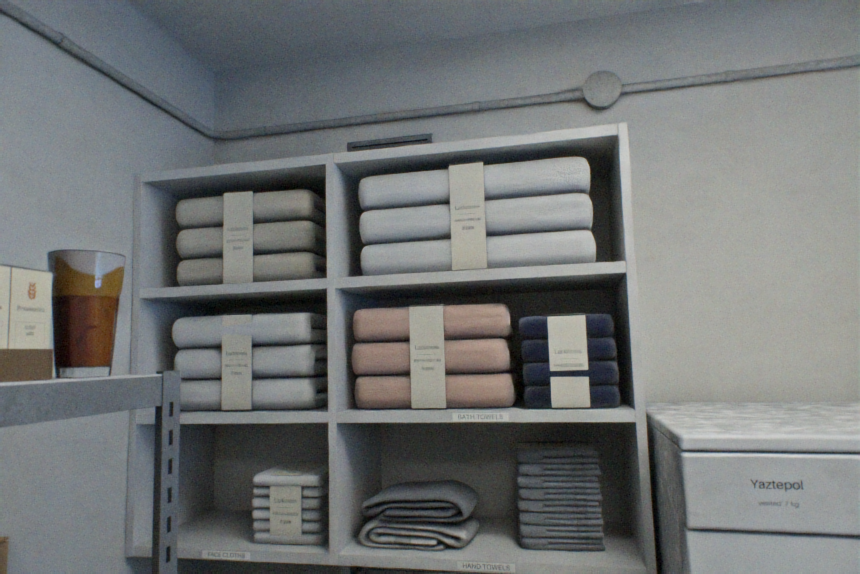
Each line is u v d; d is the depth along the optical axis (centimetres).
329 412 126.2
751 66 145.9
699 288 143.7
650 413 115.4
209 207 140.3
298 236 135.2
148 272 142.2
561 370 118.8
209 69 176.1
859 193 138.4
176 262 152.7
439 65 163.2
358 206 146.7
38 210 115.8
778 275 140.3
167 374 83.4
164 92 155.1
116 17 139.5
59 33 120.3
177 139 159.3
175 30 156.0
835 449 81.0
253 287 132.9
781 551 81.4
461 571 126.6
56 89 121.6
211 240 139.6
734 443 83.6
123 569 133.1
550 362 119.4
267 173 137.3
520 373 149.3
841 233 138.4
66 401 66.9
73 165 124.7
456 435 151.3
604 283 134.1
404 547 124.5
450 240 127.5
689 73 148.9
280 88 173.0
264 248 137.5
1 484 105.8
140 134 145.2
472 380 124.4
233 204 139.1
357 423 138.3
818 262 138.8
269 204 137.3
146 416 135.6
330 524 123.9
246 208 138.4
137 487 135.3
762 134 143.9
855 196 138.5
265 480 131.6
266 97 173.7
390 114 162.4
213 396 136.1
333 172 131.2
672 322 144.3
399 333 128.1
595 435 144.1
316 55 170.3
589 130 120.1
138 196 141.2
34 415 62.8
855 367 135.3
